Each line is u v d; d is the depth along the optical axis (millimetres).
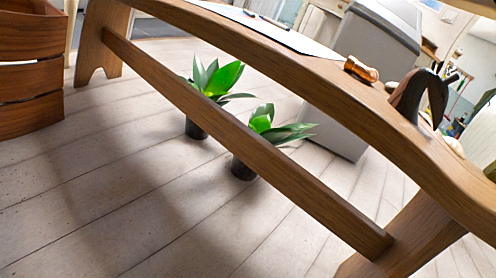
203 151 791
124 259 417
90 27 692
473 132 1841
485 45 3347
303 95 255
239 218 626
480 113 1873
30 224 354
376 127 217
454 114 4132
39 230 355
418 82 247
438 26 1321
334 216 414
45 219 380
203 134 814
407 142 200
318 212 432
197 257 494
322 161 997
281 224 655
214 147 827
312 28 2058
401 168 210
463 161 284
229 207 644
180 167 698
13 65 405
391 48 780
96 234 429
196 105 540
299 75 251
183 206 594
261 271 515
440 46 1367
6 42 373
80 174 529
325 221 428
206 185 679
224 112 513
